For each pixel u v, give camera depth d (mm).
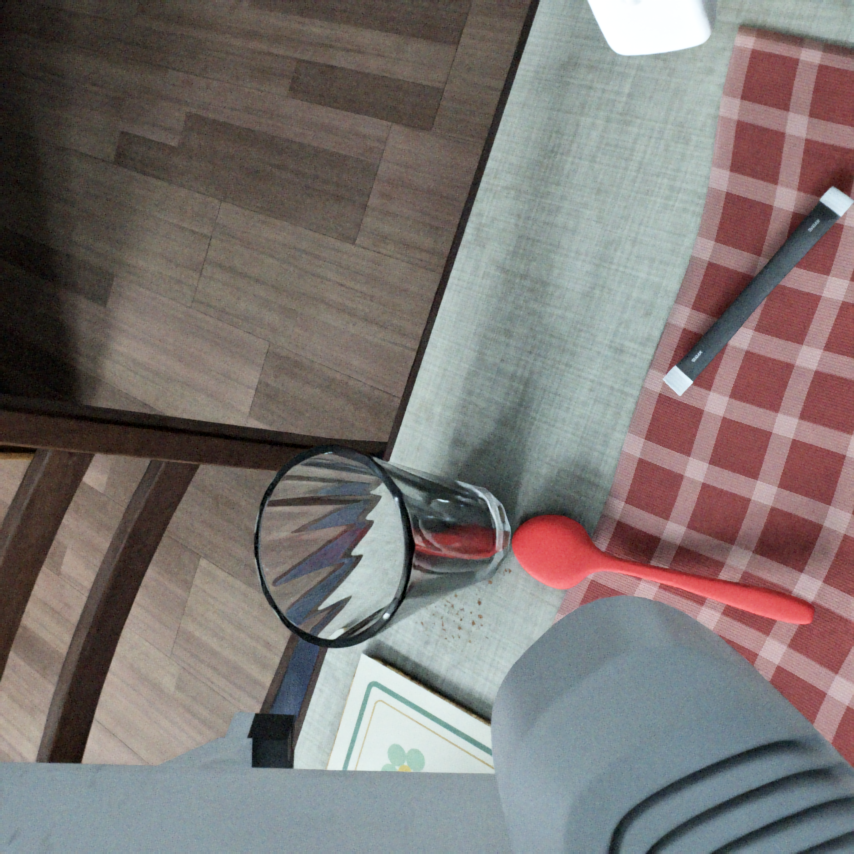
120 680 1742
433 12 1441
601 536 474
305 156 1563
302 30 1579
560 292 493
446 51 1425
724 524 443
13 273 1970
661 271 465
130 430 709
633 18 317
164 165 1742
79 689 816
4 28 2025
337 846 161
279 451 821
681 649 81
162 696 1683
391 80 1477
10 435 646
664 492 458
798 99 434
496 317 513
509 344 508
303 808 172
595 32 489
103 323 1812
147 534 790
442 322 531
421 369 537
